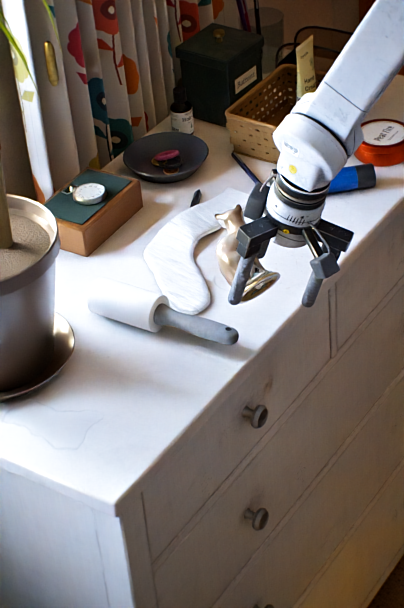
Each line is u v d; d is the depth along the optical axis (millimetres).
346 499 2272
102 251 2020
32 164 2140
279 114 2305
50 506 1726
